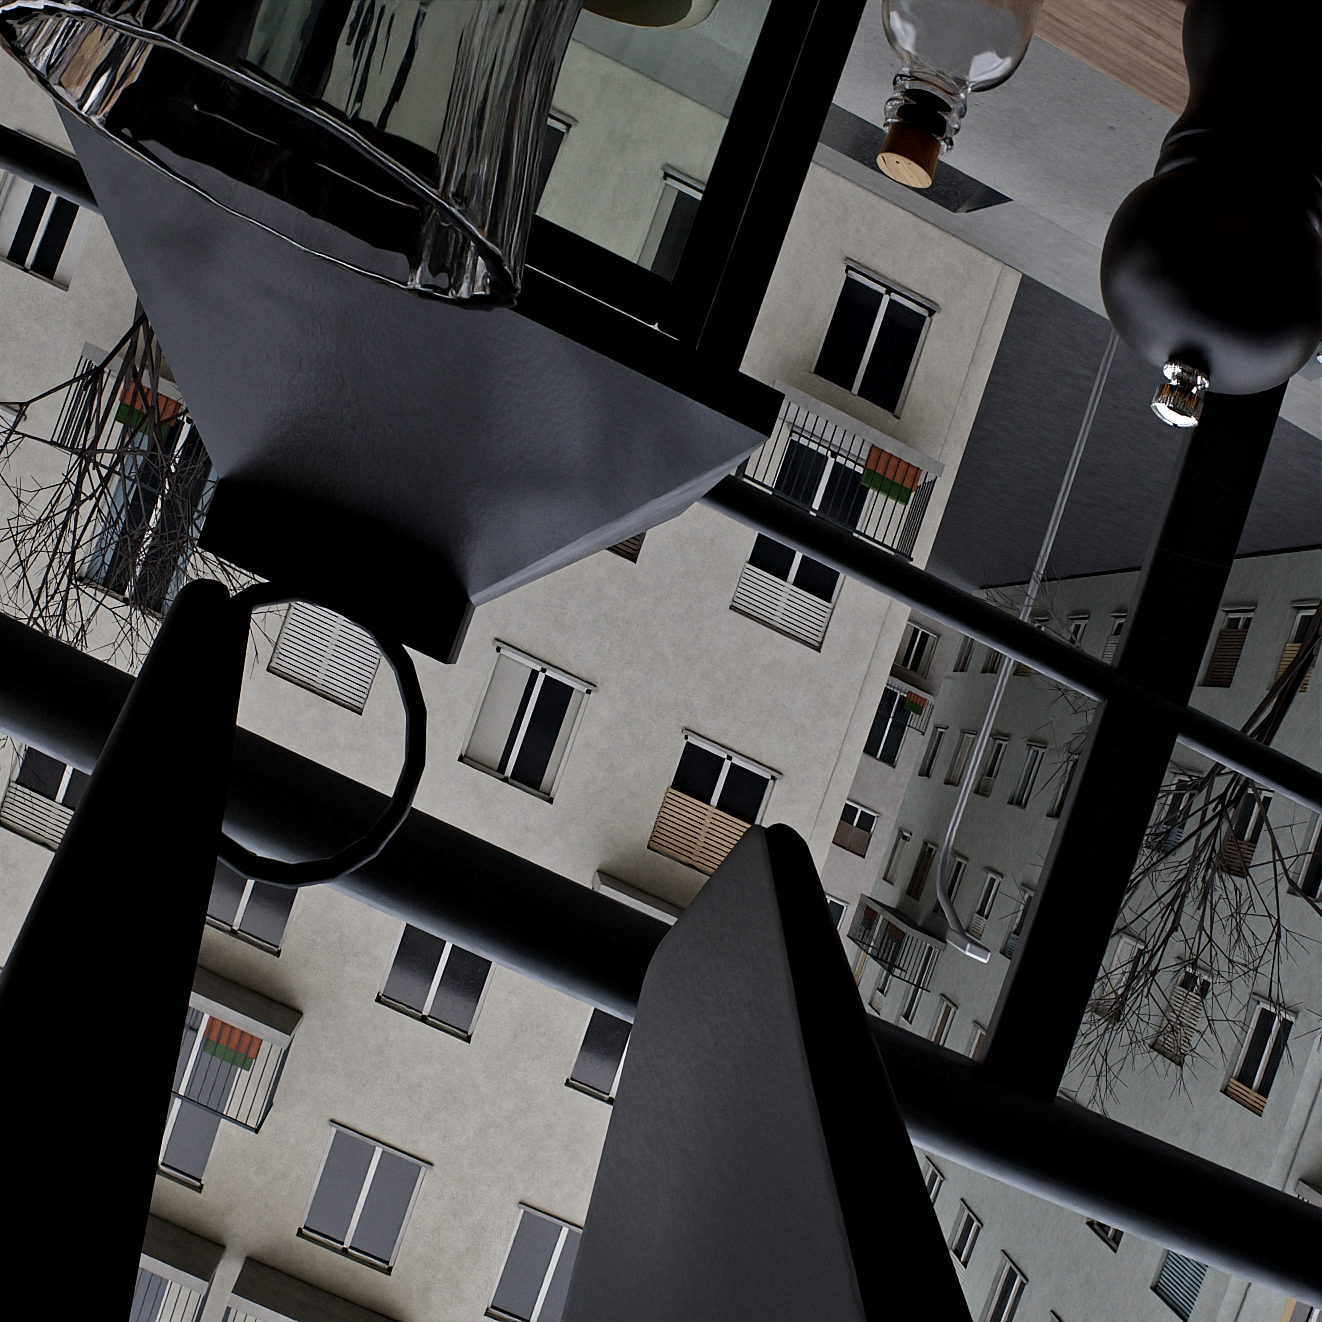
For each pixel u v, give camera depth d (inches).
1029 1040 25.93
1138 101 21.27
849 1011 2.68
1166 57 17.90
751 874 2.92
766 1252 2.51
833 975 2.72
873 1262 2.33
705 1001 2.92
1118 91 21.27
